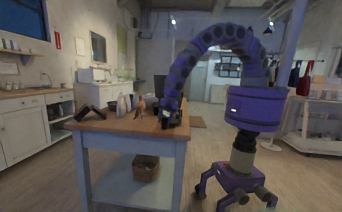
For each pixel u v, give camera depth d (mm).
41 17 2054
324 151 2046
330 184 1544
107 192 1018
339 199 1348
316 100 2016
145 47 5868
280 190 1419
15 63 1721
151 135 731
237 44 741
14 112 1388
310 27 4310
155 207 923
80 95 2695
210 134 2738
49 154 1804
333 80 2412
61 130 2248
